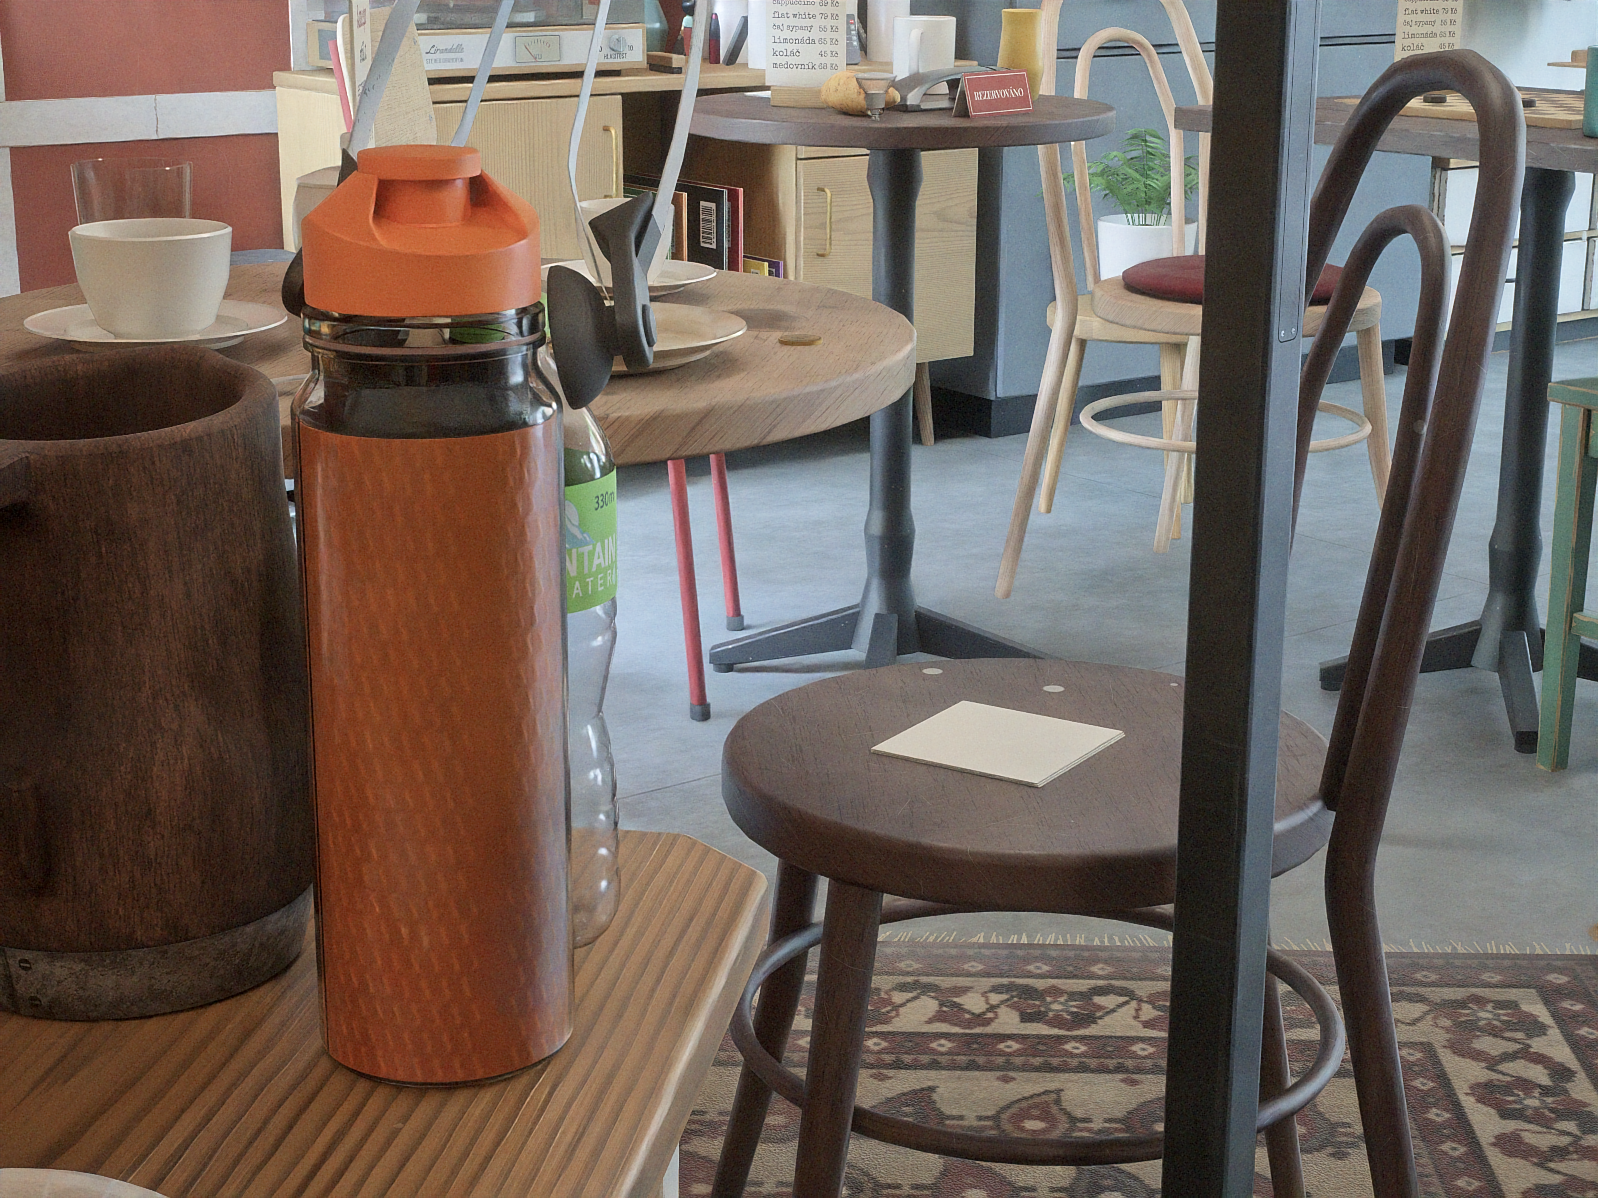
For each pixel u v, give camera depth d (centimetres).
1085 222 362.4
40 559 71.4
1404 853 277.4
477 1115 69.8
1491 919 259.8
